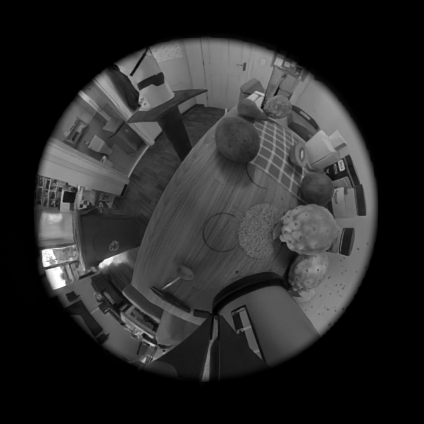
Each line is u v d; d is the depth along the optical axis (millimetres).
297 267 82
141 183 1138
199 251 137
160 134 1165
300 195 122
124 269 1071
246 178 139
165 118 261
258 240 123
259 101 179
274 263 121
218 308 102
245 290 100
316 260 55
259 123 144
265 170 134
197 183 147
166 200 150
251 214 128
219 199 141
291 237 79
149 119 170
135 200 1126
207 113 1161
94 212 477
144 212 1089
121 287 1058
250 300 77
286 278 111
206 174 146
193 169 150
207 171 147
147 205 1092
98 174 588
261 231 124
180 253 140
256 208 128
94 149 934
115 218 760
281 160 133
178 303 121
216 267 132
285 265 116
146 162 1167
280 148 135
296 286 67
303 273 65
